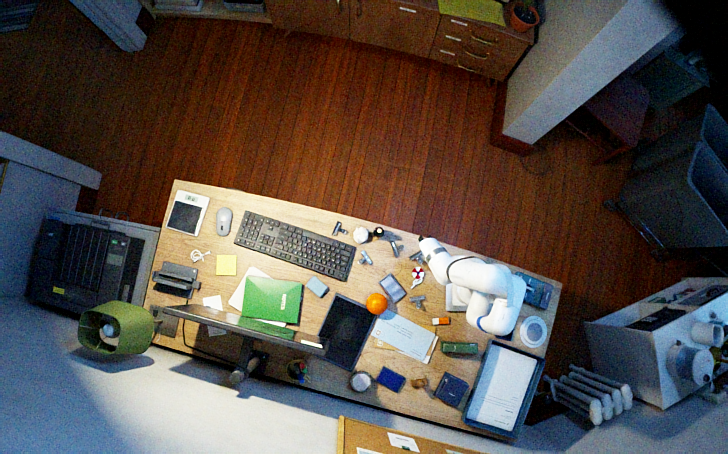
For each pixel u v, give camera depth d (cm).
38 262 192.0
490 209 225.8
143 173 258.6
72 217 202.9
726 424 111.5
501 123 204.1
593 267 216.5
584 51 105.3
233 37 240.4
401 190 234.1
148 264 198.2
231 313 165.0
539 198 219.2
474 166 224.8
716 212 143.7
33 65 265.9
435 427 170.4
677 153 146.0
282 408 148.9
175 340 185.5
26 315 183.9
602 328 198.3
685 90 154.0
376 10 173.2
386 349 171.1
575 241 217.3
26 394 102.0
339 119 235.7
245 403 144.4
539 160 216.5
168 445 98.3
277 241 172.2
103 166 262.8
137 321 141.0
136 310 145.5
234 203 175.9
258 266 176.7
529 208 221.2
